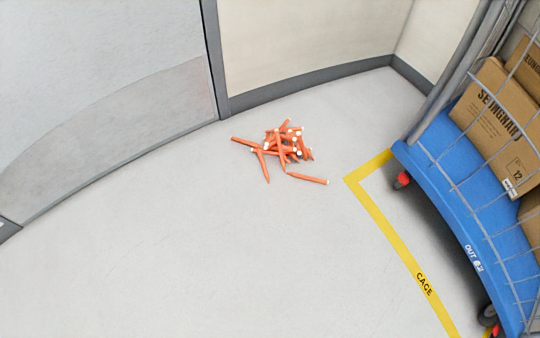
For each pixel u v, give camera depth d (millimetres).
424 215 585
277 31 576
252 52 601
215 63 564
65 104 379
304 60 734
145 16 355
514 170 371
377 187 639
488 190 423
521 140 325
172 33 427
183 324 429
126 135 579
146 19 362
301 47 674
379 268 507
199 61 534
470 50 218
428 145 499
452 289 445
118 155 614
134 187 624
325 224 578
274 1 482
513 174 378
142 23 364
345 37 724
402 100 883
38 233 502
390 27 781
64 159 480
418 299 447
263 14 505
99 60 366
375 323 427
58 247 491
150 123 603
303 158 690
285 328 435
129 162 673
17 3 131
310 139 731
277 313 456
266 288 489
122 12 315
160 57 461
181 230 561
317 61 770
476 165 470
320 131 752
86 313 400
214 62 560
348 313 449
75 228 534
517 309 220
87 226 543
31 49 225
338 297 473
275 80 749
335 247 544
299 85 835
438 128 539
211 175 653
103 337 372
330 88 887
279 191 629
